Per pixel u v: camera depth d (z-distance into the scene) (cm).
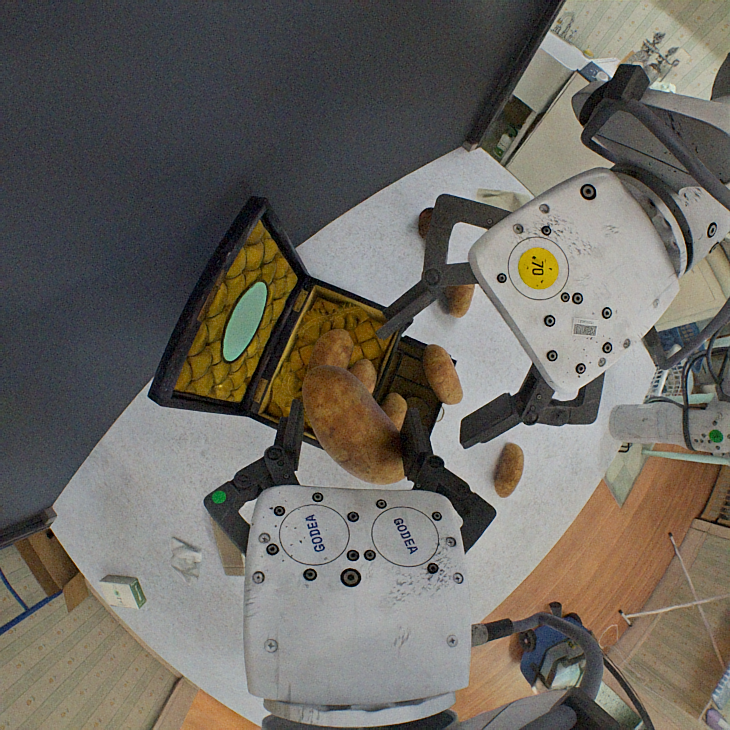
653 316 10.6
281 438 16.9
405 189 58.4
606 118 7.6
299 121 26.7
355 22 17.3
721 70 5.9
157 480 44.7
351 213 56.0
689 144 5.1
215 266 24.6
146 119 14.3
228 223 33.9
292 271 38.8
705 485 154.4
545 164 124.0
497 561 49.7
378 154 44.3
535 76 92.0
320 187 42.2
